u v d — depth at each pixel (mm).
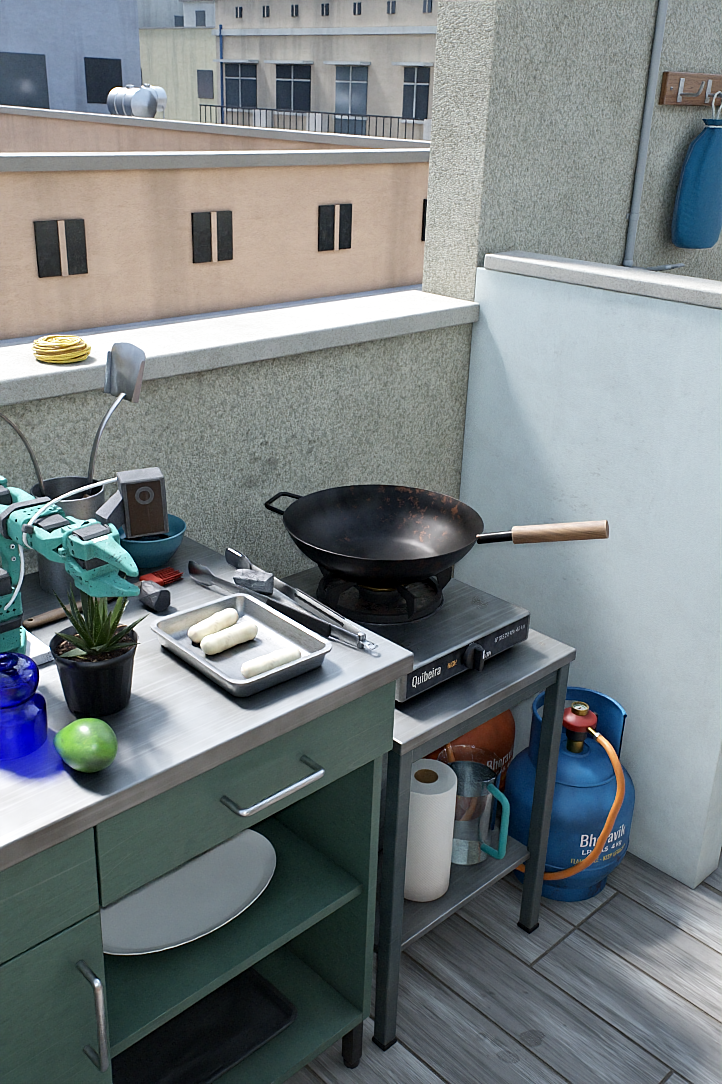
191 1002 1403
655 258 2650
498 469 2278
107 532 1060
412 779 1810
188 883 1583
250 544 1974
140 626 1472
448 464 2319
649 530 2041
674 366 1915
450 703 1651
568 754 2091
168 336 1806
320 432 2013
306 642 1411
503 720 2289
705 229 2611
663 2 2324
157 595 1502
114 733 1152
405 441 2194
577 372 2068
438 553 1833
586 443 2095
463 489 2367
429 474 2283
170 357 1696
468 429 2311
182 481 1816
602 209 2429
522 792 2086
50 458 1623
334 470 2072
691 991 1940
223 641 1395
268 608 1470
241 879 1590
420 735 1571
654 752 2168
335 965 1718
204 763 1207
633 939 2053
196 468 1828
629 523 2070
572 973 1968
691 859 2170
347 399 2036
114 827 1167
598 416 2059
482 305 2196
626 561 2098
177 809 1228
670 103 2461
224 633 1402
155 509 1127
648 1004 1909
